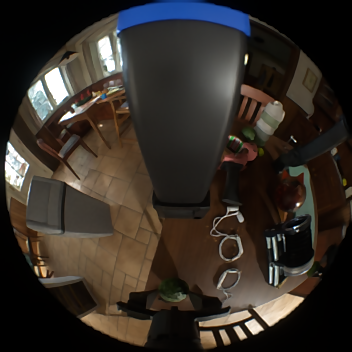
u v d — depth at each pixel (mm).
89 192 1011
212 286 145
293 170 285
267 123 257
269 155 330
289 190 164
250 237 200
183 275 165
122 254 721
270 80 1976
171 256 189
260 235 198
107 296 400
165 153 54
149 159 57
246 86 446
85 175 1129
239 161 238
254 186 268
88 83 1173
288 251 100
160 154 54
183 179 72
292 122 972
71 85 764
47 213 215
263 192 257
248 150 257
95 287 426
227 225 221
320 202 394
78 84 960
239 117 664
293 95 627
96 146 1402
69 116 741
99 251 695
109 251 716
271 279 109
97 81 1172
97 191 1023
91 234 512
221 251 191
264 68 1690
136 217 910
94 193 1009
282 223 169
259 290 108
